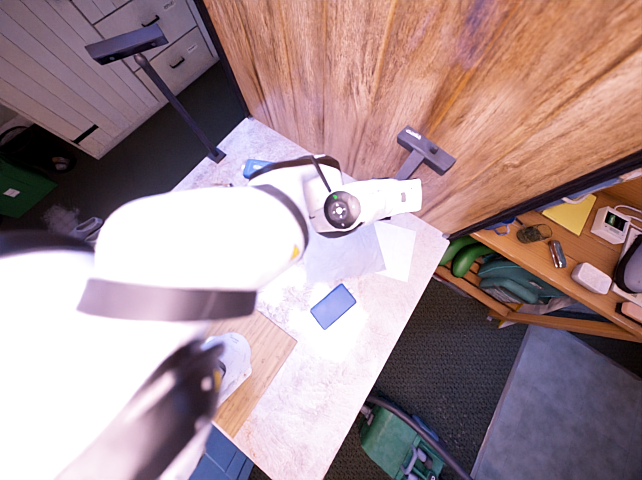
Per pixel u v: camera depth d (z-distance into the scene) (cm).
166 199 13.3
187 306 11.7
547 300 112.4
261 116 87.5
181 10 156.3
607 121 30.3
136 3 136.1
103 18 129.0
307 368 65.4
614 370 129.2
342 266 74.4
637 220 77.1
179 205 13.0
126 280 11.0
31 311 11.0
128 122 168.3
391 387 125.4
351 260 75.0
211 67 197.8
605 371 129.0
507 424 120.7
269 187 20.6
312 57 50.3
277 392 63.4
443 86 38.9
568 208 77.7
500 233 75.0
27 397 9.3
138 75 157.0
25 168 148.2
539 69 30.0
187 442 11.4
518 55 30.1
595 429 120.5
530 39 28.3
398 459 97.8
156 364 11.5
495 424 120.6
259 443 59.9
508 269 104.1
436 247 77.0
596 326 83.6
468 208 60.6
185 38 167.9
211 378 13.7
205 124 178.9
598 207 78.4
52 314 11.3
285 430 60.8
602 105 29.3
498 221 55.5
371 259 75.2
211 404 13.3
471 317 137.2
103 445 9.3
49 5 111.5
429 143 38.3
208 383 13.1
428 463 95.8
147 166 166.5
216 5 54.5
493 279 116.7
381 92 47.2
